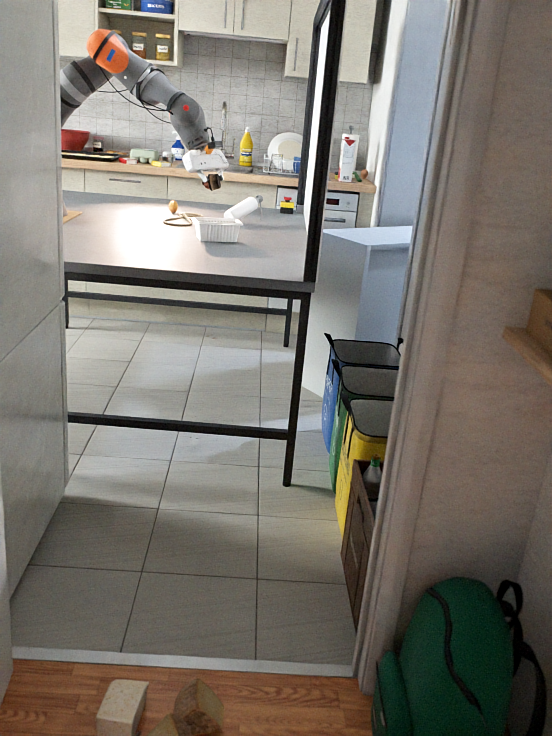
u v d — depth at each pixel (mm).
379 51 4067
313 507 2412
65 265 2235
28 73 1647
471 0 1157
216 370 3540
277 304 4070
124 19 4028
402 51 3346
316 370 3327
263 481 2547
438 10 3280
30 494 1915
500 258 1294
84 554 2063
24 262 1721
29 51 1642
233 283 2250
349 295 3062
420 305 1353
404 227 3473
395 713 1358
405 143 3492
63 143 4059
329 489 2534
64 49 3807
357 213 3900
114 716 1468
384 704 1406
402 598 1569
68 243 2482
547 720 1362
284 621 1869
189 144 2669
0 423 1635
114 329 4003
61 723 1511
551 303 1126
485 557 1533
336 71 2022
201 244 2665
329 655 1767
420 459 1427
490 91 1177
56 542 2105
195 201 3864
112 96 4195
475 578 1552
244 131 4277
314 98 3495
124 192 3841
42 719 1516
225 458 2686
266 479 2563
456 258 1279
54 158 1905
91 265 2234
